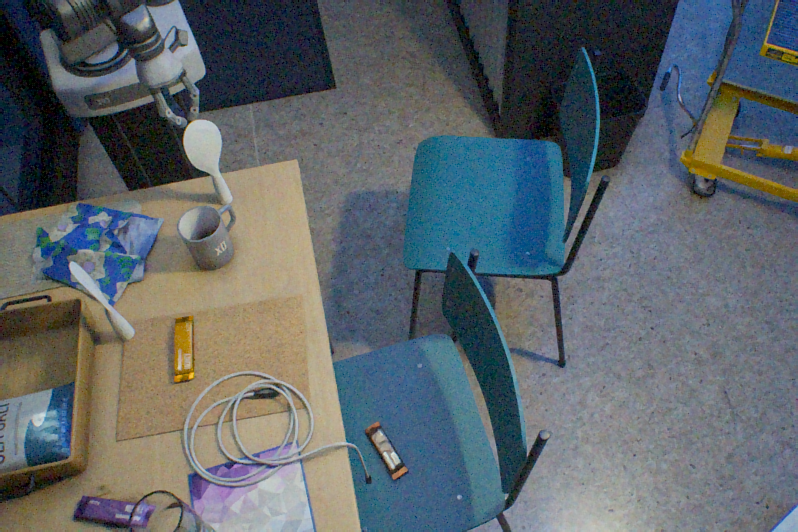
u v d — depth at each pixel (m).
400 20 2.870
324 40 2.796
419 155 1.903
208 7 2.876
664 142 2.551
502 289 2.214
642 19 2.219
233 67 2.695
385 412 1.515
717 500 1.886
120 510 1.101
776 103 2.501
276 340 1.273
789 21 1.927
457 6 2.767
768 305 2.203
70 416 1.162
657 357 2.102
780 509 1.877
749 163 2.507
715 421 2.001
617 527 1.844
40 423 1.140
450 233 1.760
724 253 2.303
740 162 2.508
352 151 2.499
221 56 2.725
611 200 2.407
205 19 2.838
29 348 1.251
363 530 1.380
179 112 1.263
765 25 2.898
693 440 1.971
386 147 2.512
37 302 1.307
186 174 1.807
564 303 2.192
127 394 1.214
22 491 1.076
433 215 1.791
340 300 2.182
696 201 2.413
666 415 2.008
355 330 2.129
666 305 2.196
